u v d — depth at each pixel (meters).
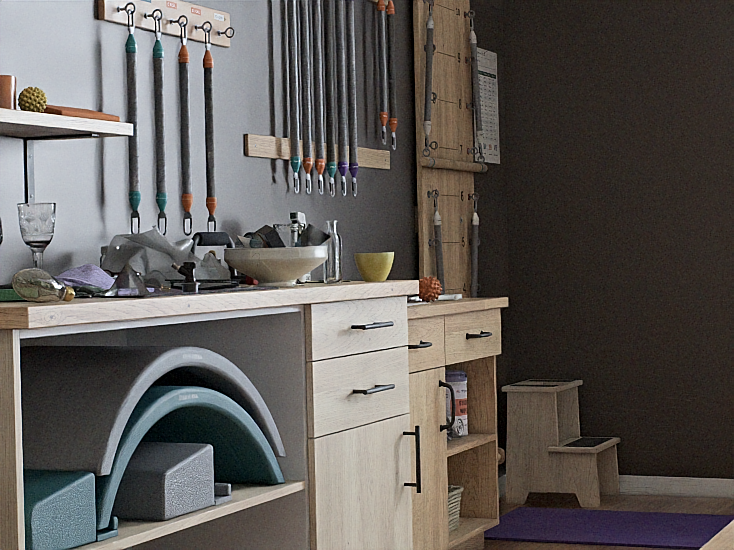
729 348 5.967
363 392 3.686
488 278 6.089
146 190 3.836
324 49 4.687
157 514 3.017
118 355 3.061
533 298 6.270
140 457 3.133
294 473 3.532
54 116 3.147
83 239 3.587
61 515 2.712
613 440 6.029
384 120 5.047
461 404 5.005
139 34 3.819
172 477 3.040
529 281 6.275
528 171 6.268
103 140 3.668
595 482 5.828
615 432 6.148
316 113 4.608
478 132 5.821
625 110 6.108
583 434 6.199
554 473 5.890
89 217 3.610
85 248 3.593
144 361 3.006
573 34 6.185
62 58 3.523
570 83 6.193
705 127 5.987
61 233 3.508
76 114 3.239
